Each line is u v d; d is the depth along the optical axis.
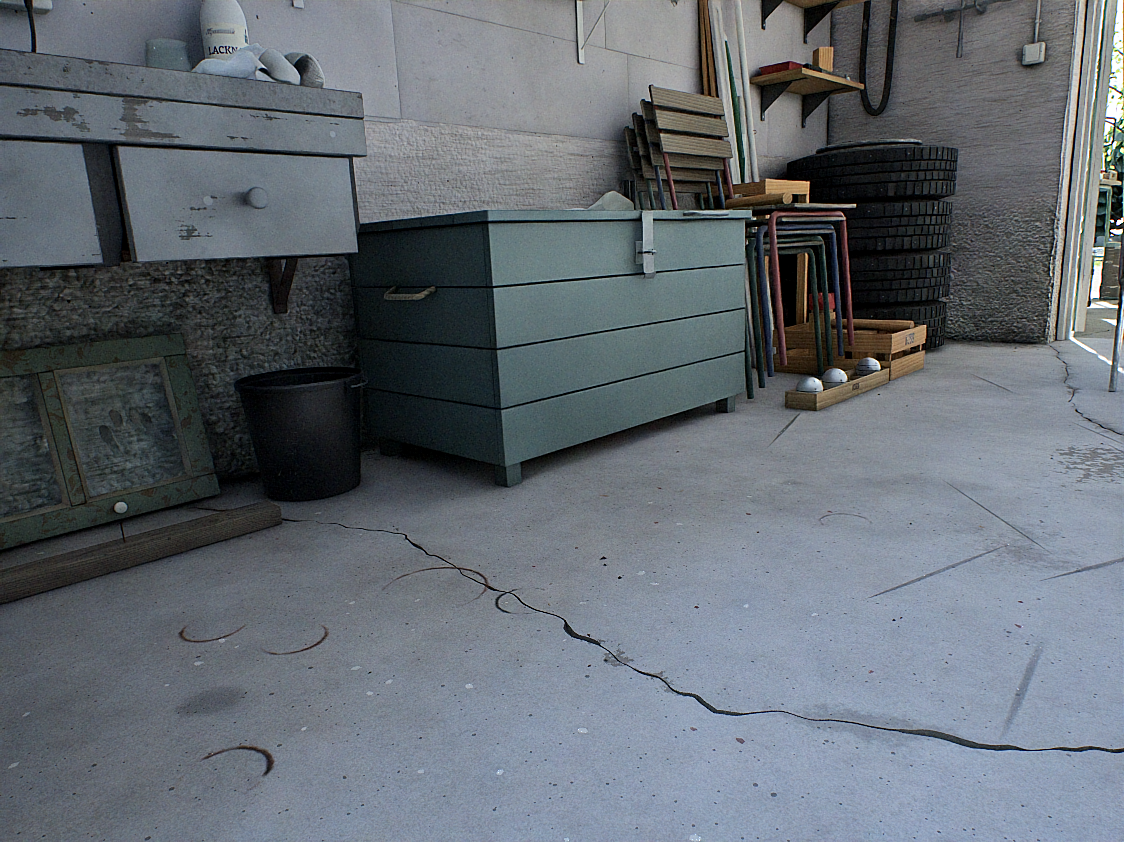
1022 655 0.859
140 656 0.953
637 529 1.297
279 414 1.474
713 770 0.697
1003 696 0.786
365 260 1.718
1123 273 2.095
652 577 1.108
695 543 1.225
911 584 1.045
